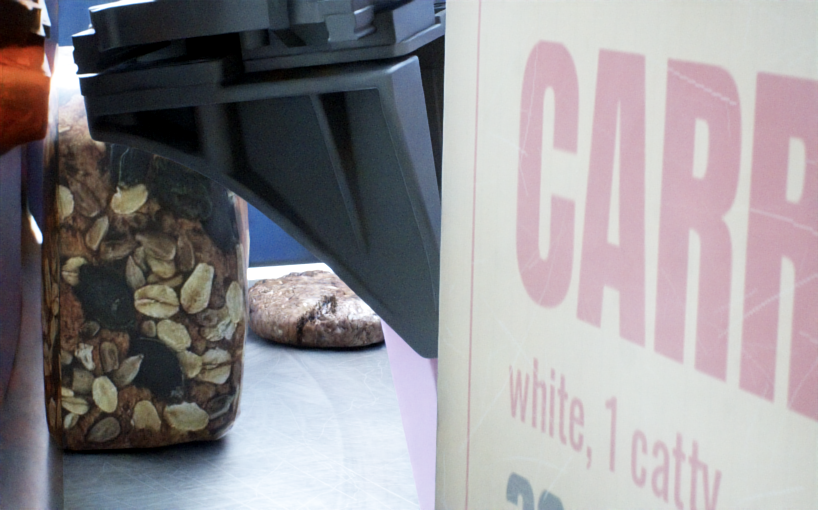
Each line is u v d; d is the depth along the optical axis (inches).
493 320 15.19
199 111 18.03
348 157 17.81
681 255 12.41
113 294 22.10
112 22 17.83
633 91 12.96
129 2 17.86
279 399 25.67
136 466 22.23
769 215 11.40
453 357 15.90
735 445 11.87
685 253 12.36
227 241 22.38
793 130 11.13
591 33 13.51
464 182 15.54
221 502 20.93
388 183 17.87
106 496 21.00
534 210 14.47
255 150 18.41
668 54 12.49
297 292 29.64
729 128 11.80
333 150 17.55
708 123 12.03
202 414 22.68
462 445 15.84
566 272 14.03
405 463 22.70
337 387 26.45
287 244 34.83
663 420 12.74
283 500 21.07
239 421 24.45
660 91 12.60
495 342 15.18
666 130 12.55
